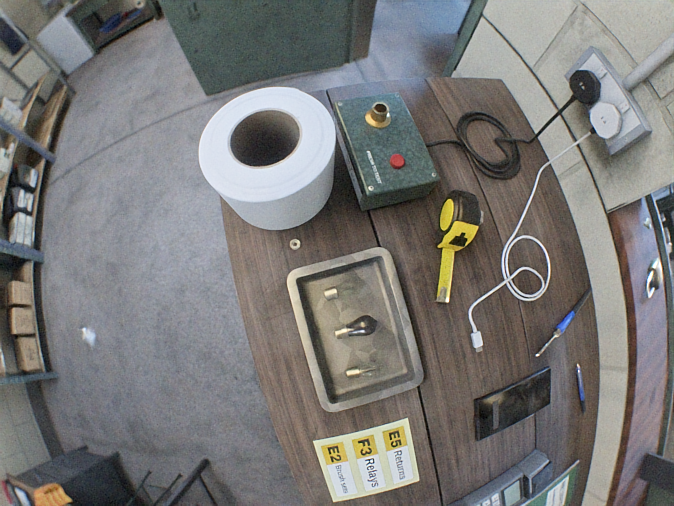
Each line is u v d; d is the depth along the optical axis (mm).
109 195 1343
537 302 342
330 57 1433
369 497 280
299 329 304
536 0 230
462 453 294
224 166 262
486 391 315
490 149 393
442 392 316
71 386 1070
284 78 1515
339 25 1191
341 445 299
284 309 337
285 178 259
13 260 1095
